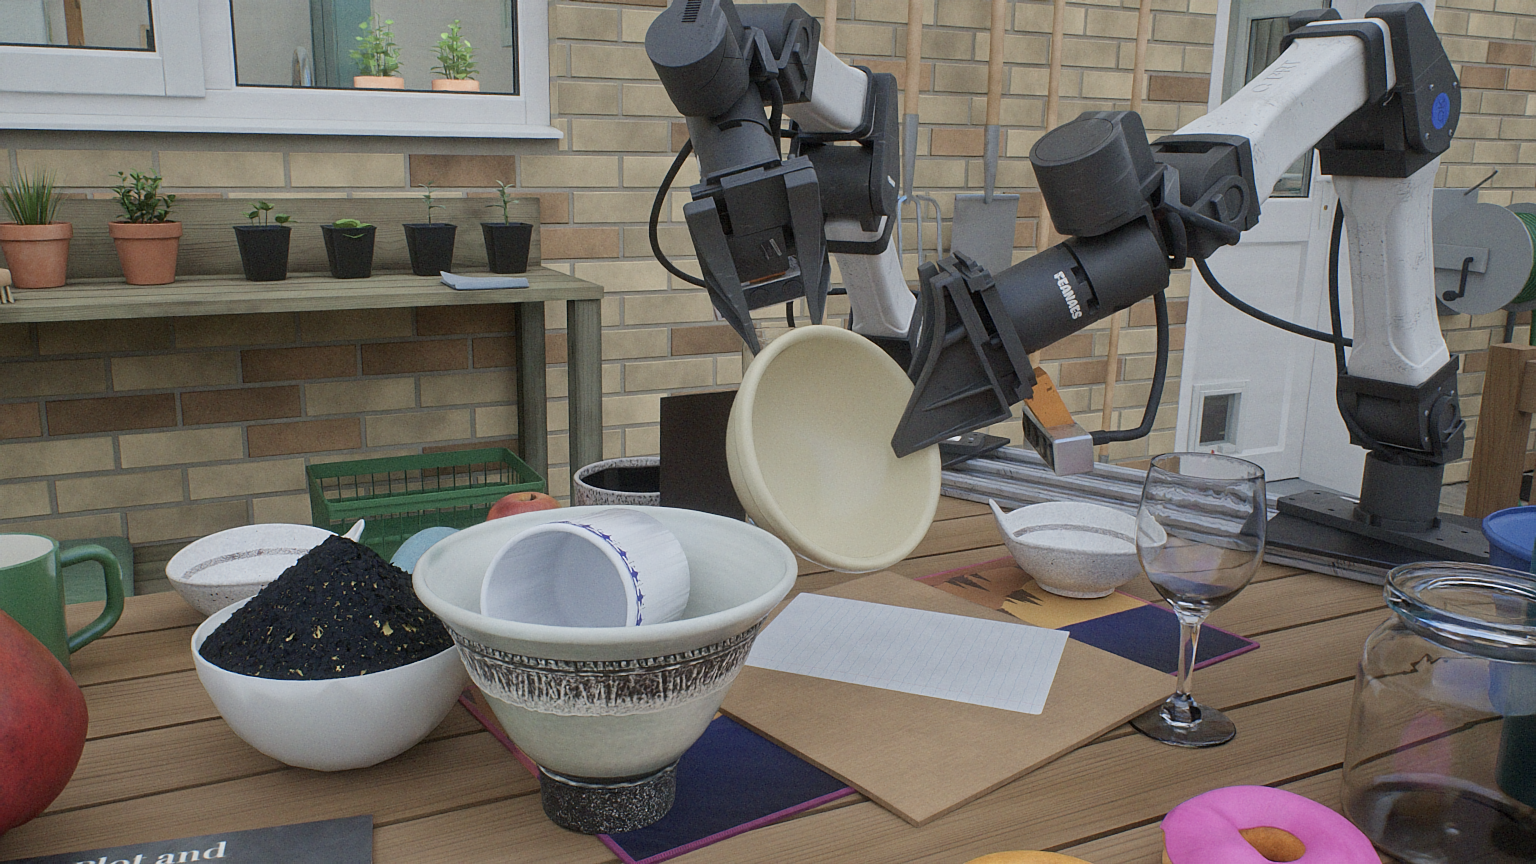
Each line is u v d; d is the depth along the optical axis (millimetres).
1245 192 810
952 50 2974
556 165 2609
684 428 922
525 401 2629
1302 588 1041
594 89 2610
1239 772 732
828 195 1136
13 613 762
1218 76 3358
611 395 2779
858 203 1132
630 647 565
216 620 729
